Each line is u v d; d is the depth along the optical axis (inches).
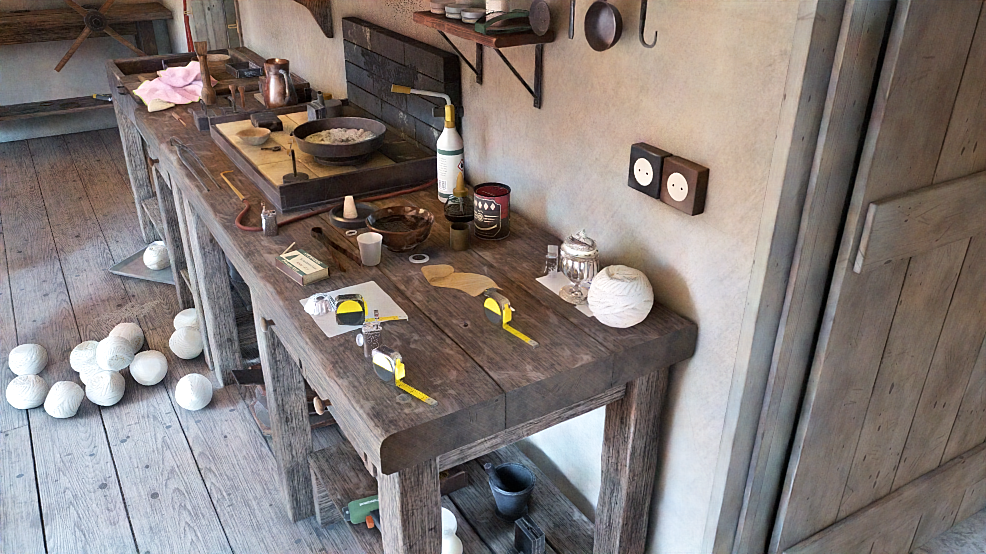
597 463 73.61
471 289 60.71
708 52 50.16
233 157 85.91
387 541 52.99
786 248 49.96
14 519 83.73
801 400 67.27
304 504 83.22
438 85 78.53
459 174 71.23
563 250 57.55
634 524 65.14
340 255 66.07
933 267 58.51
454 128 74.05
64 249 143.09
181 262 117.03
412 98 84.40
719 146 51.25
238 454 93.40
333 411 56.00
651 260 59.89
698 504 62.02
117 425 98.07
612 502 64.32
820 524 66.80
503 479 73.43
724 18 48.42
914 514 74.93
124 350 101.94
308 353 54.21
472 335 54.86
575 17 60.81
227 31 179.37
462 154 75.07
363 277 62.51
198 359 111.41
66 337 116.29
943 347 64.84
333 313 57.27
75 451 93.63
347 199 71.27
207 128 96.93
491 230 68.69
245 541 81.31
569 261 57.24
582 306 58.46
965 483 78.41
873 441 65.42
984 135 54.53
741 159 49.92
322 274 61.93
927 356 64.03
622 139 59.45
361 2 95.21
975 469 78.22
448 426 47.36
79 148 194.66
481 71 74.40
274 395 75.75
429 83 80.12
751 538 63.89
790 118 45.43
